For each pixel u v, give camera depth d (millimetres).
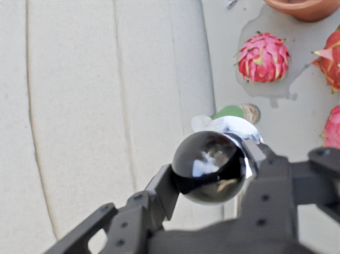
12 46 208
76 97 272
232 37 412
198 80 473
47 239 225
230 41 418
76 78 272
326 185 53
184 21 449
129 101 339
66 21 260
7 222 196
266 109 374
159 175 107
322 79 282
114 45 314
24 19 215
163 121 387
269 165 66
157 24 385
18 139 213
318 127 297
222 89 455
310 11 201
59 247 60
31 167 222
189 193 96
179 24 438
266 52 283
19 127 214
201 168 92
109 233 53
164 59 394
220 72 453
